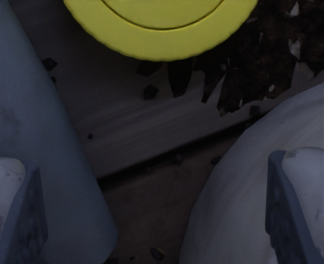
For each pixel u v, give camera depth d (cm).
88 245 23.0
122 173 27.2
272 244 11.5
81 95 25.1
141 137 25.7
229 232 20.7
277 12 25.3
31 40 24.5
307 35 25.7
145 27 22.2
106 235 23.6
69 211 22.2
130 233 26.3
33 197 11.1
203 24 22.2
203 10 22.1
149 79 25.3
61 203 21.9
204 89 25.6
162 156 26.2
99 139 25.5
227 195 22.6
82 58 24.8
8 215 10.3
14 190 10.8
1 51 19.9
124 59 25.0
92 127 25.4
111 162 25.7
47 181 21.4
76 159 22.1
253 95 25.9
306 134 21.1
